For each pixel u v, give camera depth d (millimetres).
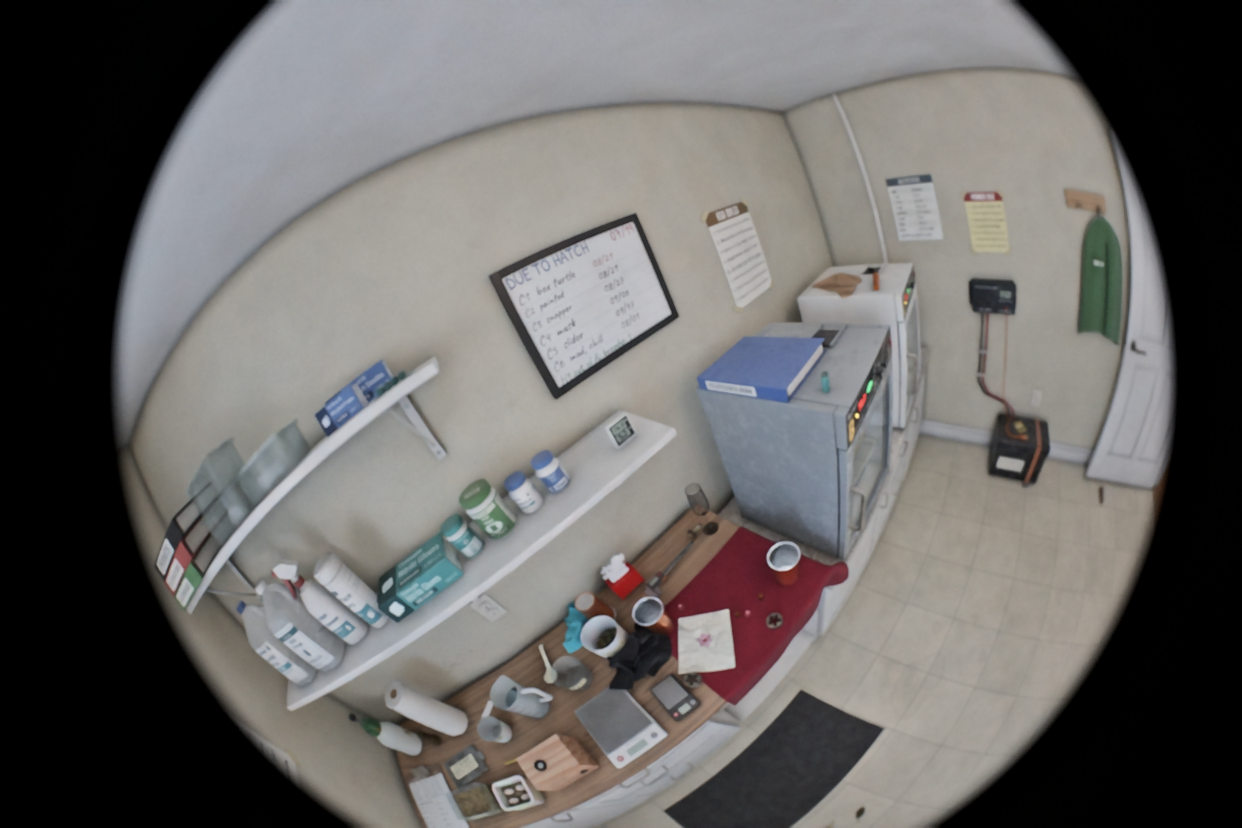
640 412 1036
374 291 563
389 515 616
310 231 429
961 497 1259
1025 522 811
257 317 370
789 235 1464
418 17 166
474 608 749
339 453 537
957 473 1397
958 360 1389
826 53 625
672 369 1094
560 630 883
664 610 754
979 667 456
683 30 467
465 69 358
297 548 437
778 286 1426
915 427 1579
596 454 808
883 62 637
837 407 643
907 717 509
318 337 489
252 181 181
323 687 247
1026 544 720
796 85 966
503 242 731
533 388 827
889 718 561
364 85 230
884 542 1374
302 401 473
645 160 936
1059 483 739
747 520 1211
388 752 336
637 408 1028
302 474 323
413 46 221
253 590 288
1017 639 392
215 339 279
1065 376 725
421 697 501
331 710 301
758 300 1339
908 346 1335
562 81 570
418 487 664
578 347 874
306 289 452
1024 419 1041
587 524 964
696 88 868
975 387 1344
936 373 1559
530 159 728
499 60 383
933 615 861
